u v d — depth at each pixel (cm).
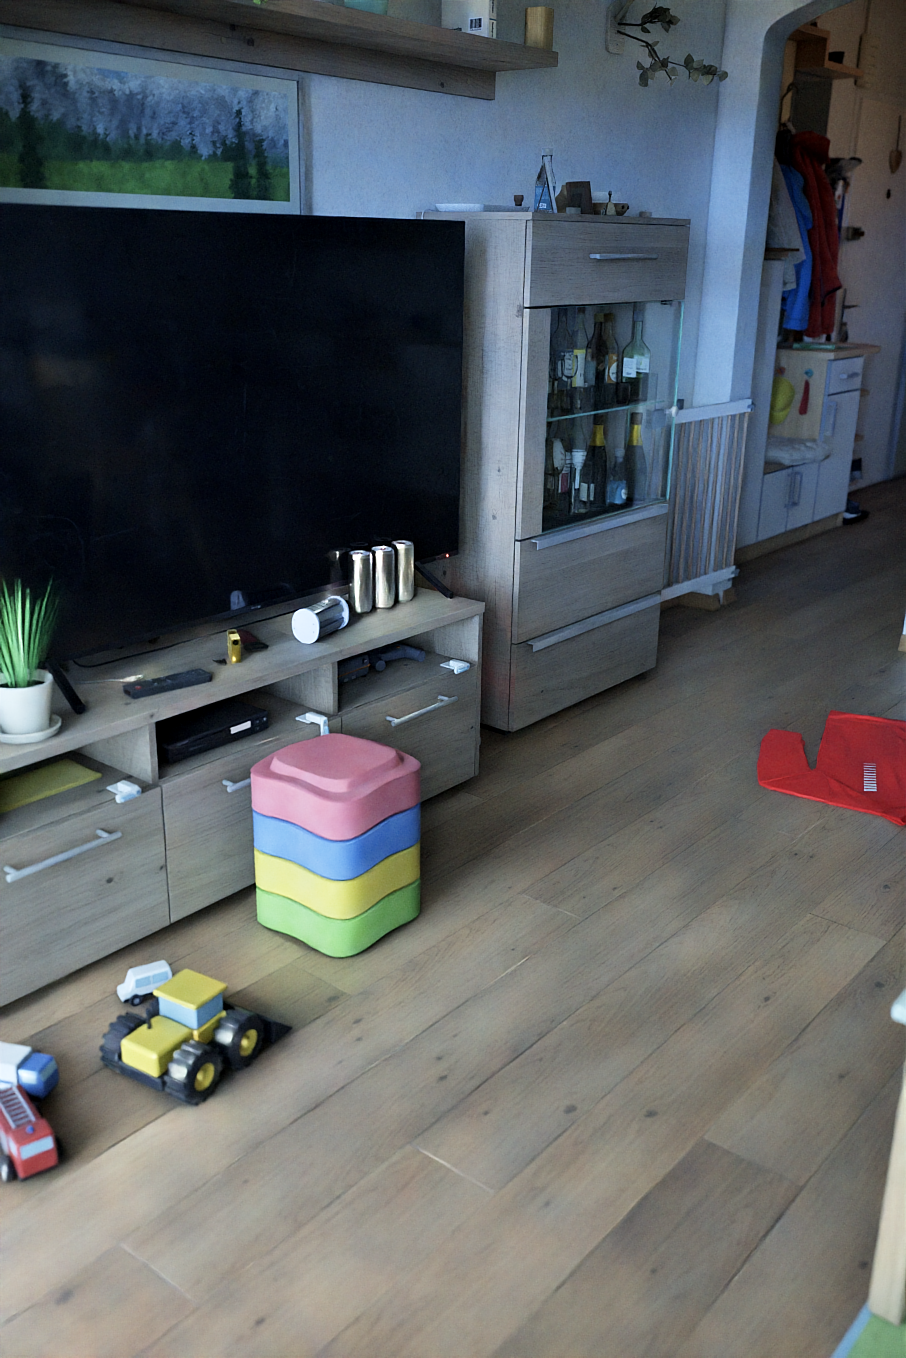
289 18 267.9
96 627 248.4
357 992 238.6
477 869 286.0
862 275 675.4
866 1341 164.5
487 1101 209.1
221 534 268.0
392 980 242.6
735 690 404.2
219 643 278.2
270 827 249.8
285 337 269.5
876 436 743.4
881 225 679.6
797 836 305.0
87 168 257.3
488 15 311.6
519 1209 186.1
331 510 292.4
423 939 257.0
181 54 270.3
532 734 365.0
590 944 256.3
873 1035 228.7
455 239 304.6
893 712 387.6
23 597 234.1
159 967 235.4
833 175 617.1
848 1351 162.9
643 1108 208.2
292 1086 211.9
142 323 240.8
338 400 286.1
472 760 325.8
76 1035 224.5
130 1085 211.6
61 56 247.7
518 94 358.1
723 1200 188.7
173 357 248.1
